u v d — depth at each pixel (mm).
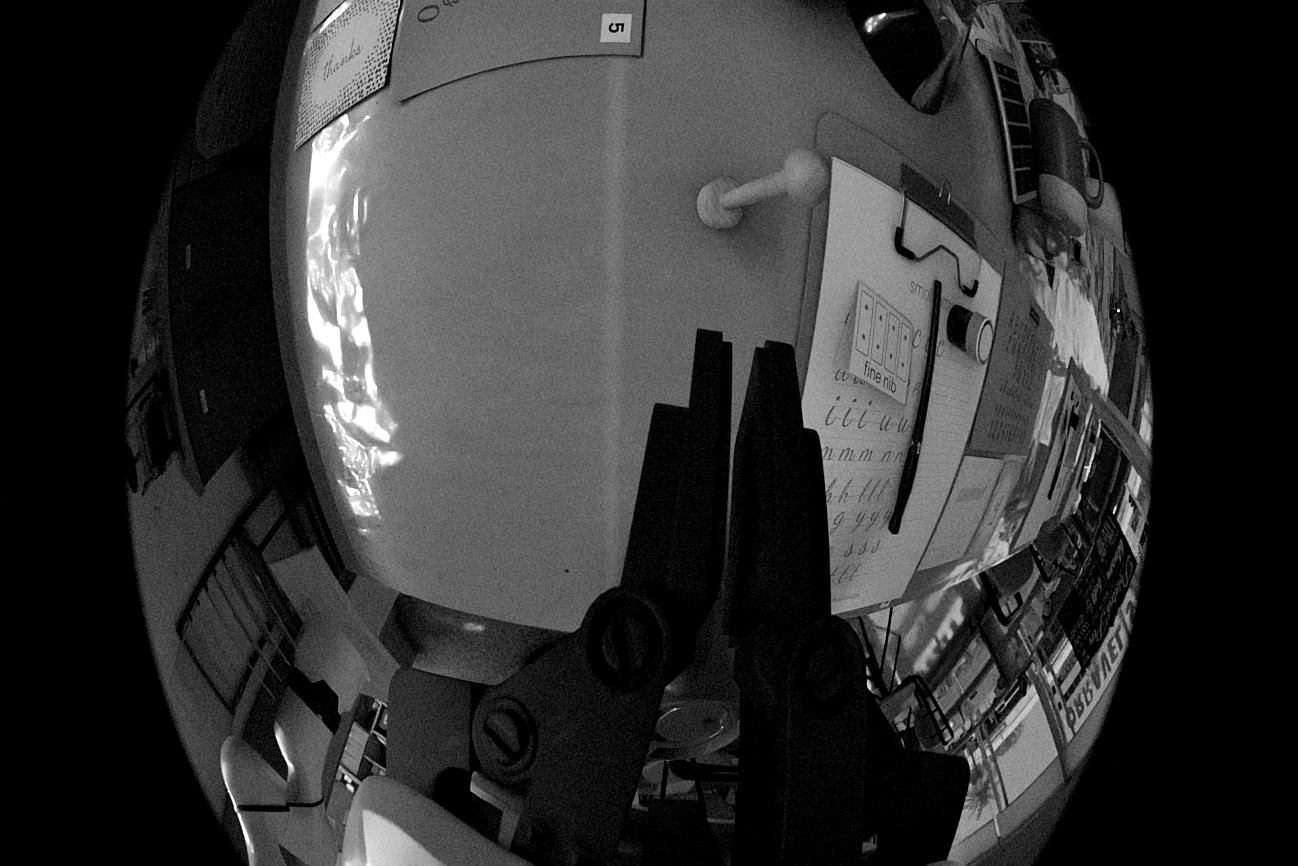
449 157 135
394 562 257
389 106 113
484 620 1470
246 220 393
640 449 208
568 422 200
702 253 162
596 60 120
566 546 240
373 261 152
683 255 163
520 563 248
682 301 172
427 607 1467
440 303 168
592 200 151
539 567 249
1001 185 108
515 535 236
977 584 1682
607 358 185
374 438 203
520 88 123
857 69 108
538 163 142
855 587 264
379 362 180
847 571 253
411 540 243
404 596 1448
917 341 169
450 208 147
